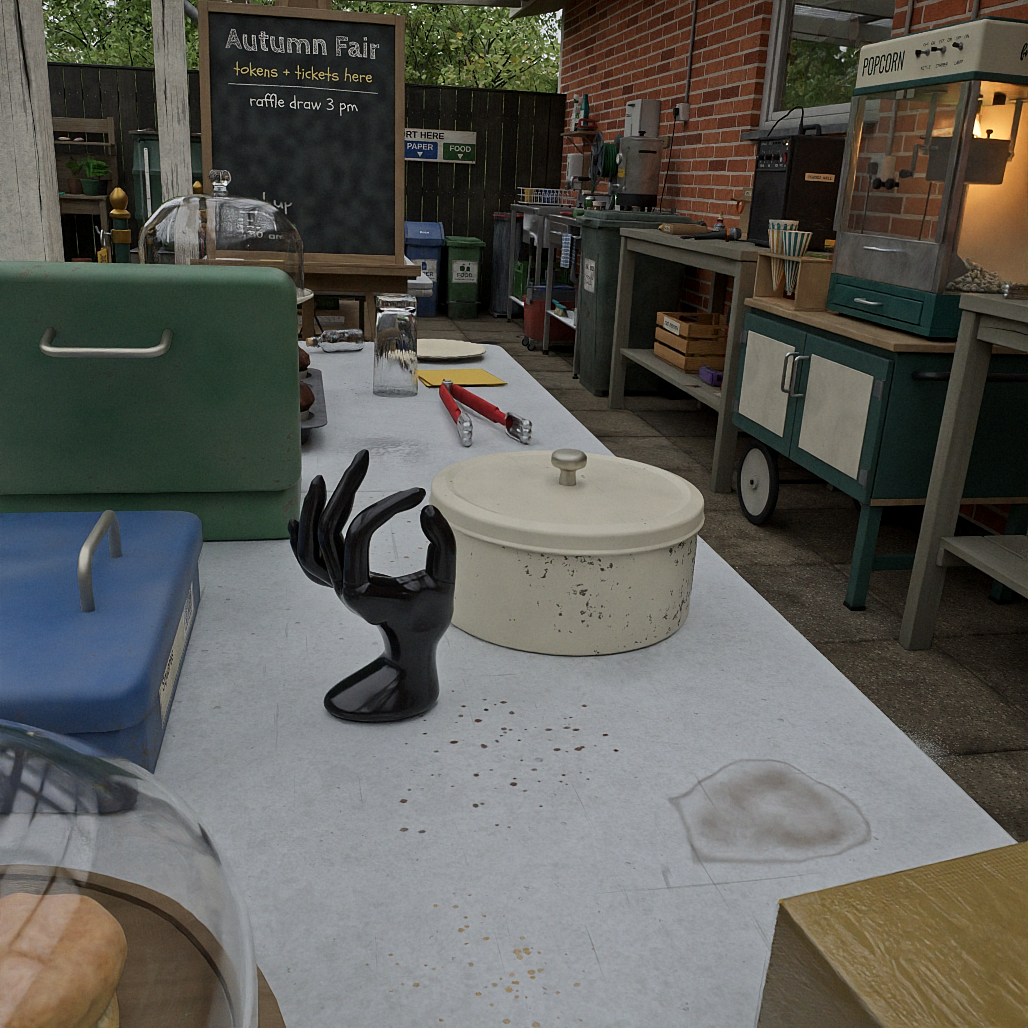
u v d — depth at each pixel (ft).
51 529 2.084
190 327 2.272
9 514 2.159
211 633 2.151
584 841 1.532
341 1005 1.203
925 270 7.713
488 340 21.665
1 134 5.073
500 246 24.750
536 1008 1.214
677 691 2.006
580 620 2.098
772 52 13.918
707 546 2.833
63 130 22.693
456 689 1.970
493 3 23.607
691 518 2.165
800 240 9.469
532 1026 1.187
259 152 8.482
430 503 2.285
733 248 10.908
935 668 7.471
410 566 2.578
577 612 2.091
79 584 1.695
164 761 1.680
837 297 9.012
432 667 1.850
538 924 1.354
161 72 10.696
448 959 1.284
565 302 20.246
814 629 8.047
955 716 6.781
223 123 8.379
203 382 2.363
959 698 7.032
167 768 1.661
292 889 1.395
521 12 24.440
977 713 6.835
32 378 2.282
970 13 9.442
